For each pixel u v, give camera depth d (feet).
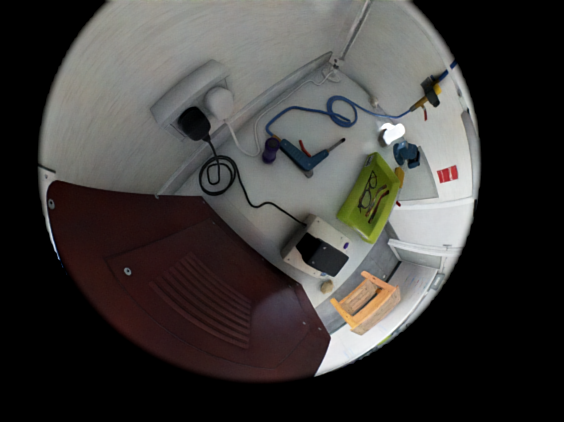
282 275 0.867
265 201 1.108
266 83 1.061
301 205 1.101
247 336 0.168
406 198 1.814
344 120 1.297
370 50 0.927
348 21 0.799
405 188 1.749
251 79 0.876
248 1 0.317
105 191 0.234
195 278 0.314
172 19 0.219
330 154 1.205
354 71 1.383
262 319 0.284
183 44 0.347
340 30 1.003
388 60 0.818
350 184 1.141
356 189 1.054
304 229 0.938
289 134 1.242
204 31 0.357
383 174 1.141
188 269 0.329
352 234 1.028
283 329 0.254
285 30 0.630
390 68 0.876
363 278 3.141
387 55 0.778
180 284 0.240
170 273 0.253
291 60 1.011
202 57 0.469
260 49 0.672
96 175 0.335
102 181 0.386
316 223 0.906
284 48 0.803
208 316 0.190
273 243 1.027
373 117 1.332
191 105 0.492
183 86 0.464
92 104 0.186
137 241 0.243
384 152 1.225
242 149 1.149
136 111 0.399
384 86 1.145
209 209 1.003
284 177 1.154
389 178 1.126
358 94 1.408
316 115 1.298
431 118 0.684
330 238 0.876
